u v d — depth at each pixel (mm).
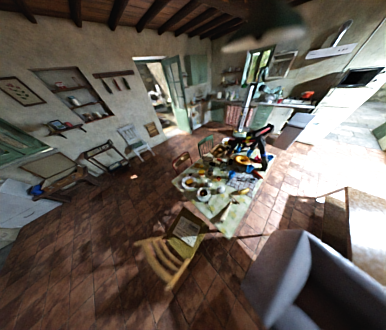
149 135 2836
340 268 540
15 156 1512
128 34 1659
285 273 543
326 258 576
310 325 528
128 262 1159
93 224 1539
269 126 1008
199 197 880
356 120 2899
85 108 1852
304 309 565
